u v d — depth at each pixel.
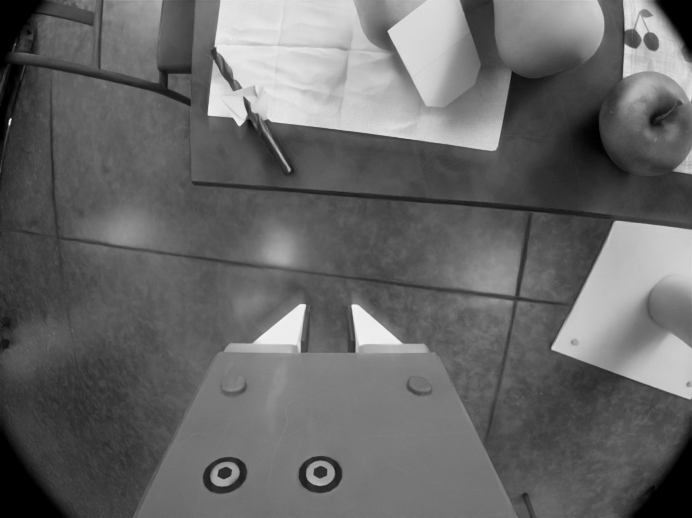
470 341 1.040
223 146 0.306
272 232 1.123
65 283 1.412
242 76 0.289
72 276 1.392
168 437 1.442
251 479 0.058
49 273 1.430
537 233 0.937
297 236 1.105
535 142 0.248
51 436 1.726
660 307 0.823
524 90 0.242
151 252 1.256
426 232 1.008
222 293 1.215
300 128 0.287
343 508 0.053
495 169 0.258
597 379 0.970
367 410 0.076
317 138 0.285
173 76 1.098
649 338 0.899
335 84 0.272
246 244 1.154
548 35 0.179
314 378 0.086
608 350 0.935
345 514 0.052
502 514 0.051
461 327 1.039
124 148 1.199
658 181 0.231
